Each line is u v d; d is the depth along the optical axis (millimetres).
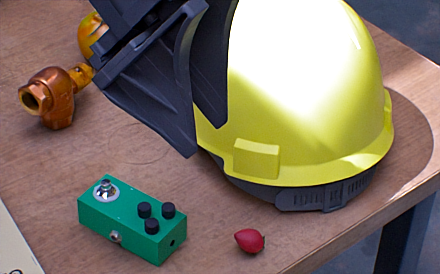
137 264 870
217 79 691
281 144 879
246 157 889
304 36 868
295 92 862
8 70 1076
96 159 972
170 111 655
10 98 1039
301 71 861
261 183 894
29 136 994
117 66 633
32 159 968
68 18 1156
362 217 924
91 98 1044
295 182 890
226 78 692
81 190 938
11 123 1008
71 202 925
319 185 911
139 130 1007
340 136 886
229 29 682
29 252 867
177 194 939
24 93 966
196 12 592
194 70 697
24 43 1115
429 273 1928
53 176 951
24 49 1106
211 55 685
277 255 884
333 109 872
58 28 1140
